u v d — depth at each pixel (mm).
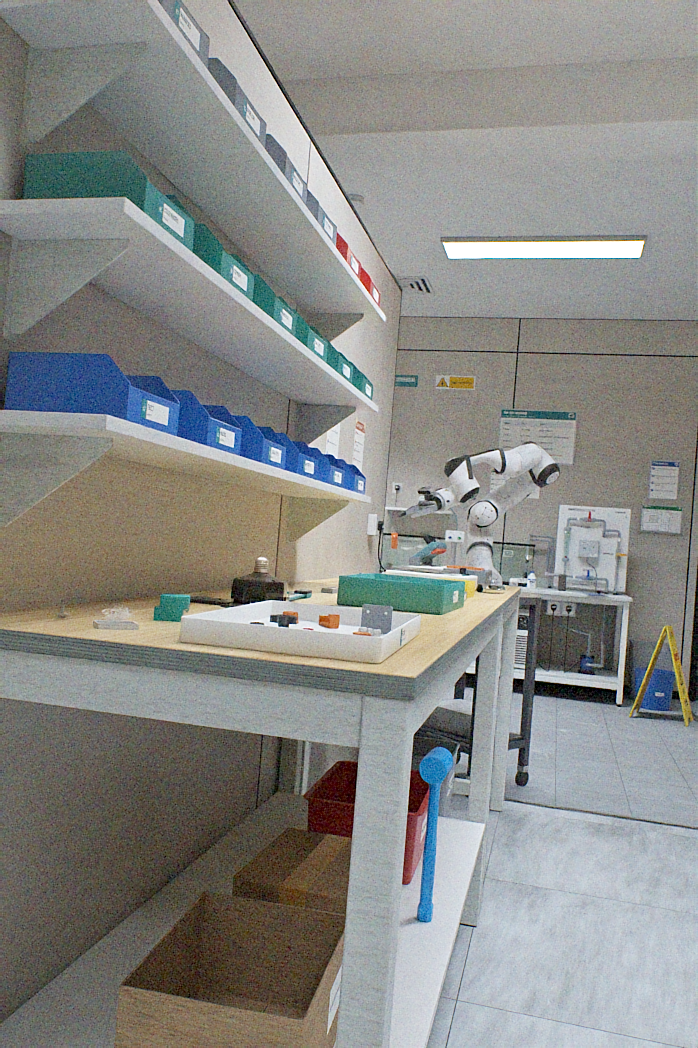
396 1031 1282
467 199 4596
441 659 1072
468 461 3503
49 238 1126
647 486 6550
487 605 2091
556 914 2411
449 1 2940
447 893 1808
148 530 1573
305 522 2368
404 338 7053
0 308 1123
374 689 884
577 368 6708
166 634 1052
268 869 1506
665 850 3023
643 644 6210
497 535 6813
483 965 2081
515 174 4245
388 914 878
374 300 2301
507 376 6838
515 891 2551
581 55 3195
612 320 6656
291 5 3032
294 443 1902
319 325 2379
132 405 1072
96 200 1017
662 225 4738
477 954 2135
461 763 4015
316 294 2203
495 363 6864
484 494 6849
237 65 1809
